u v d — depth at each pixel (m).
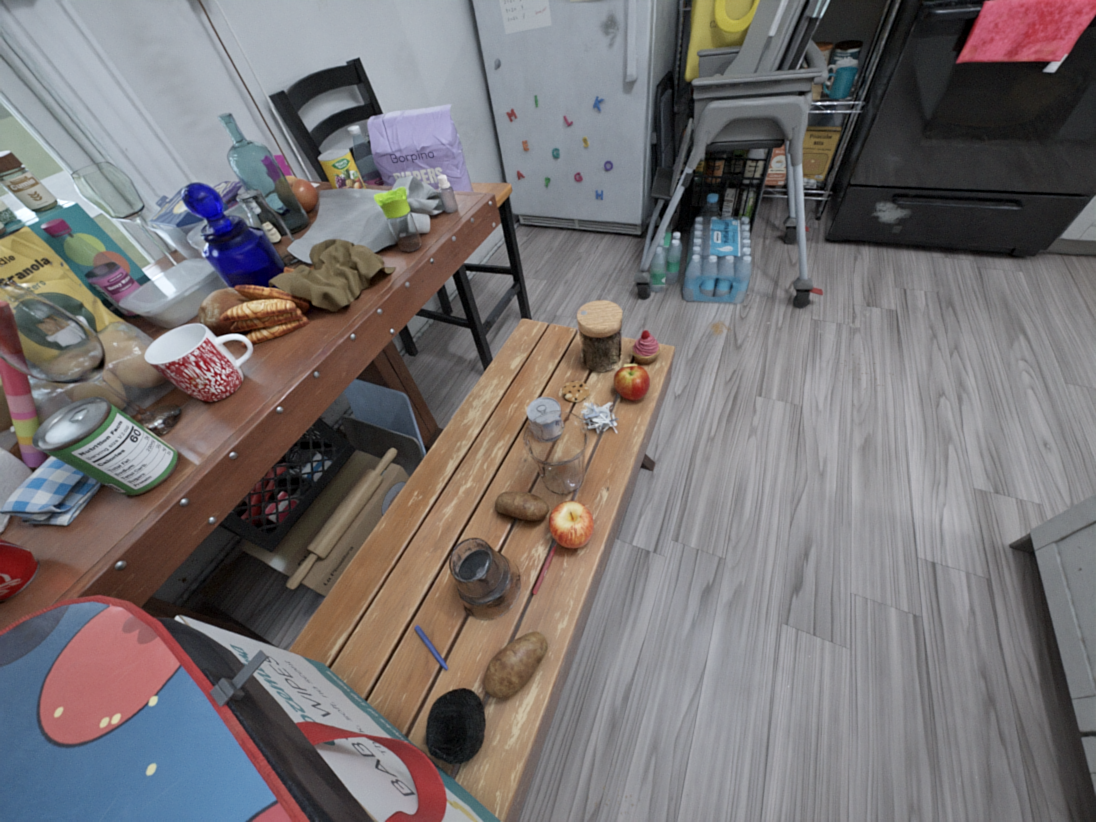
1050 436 1.264
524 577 0.730
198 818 0.246
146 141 0.976
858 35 1.910
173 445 0.597
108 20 0.891
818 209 2.232
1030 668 0.930
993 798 0.814
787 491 1.263
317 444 1.361
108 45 0.899
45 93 0.849
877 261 1.893
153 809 0.251
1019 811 0.799
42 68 0.816
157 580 0.535
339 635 0.709
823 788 0.853
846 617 1.037
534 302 2.038
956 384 1.424
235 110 1.134
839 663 0.980
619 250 2.233
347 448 1.222
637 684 1.006
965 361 1.480
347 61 1.337
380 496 1.211
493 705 0.617
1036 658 0.939
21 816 0.260
